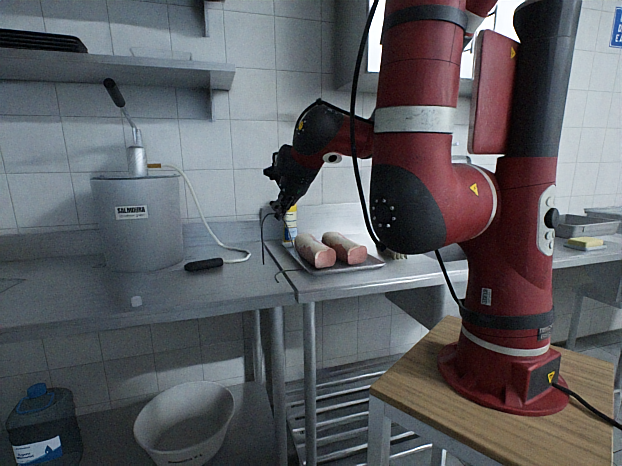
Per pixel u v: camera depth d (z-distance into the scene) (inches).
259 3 50.79
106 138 48.80
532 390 20.58
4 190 46.61
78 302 33.24
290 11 52.28
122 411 56.00
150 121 49.97
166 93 49.79
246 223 56.77
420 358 26.00
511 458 17.19
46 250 49.04
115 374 56.58
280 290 35.62
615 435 59.28
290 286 36.73
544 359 20.94
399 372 24.31
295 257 45.15
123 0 45.88
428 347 27.51
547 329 20.50
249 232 57.26
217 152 53.65
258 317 59.32
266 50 52.49
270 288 36.22
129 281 39.02
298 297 35.67
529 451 17.58
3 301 33.74
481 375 21.95
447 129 16.50
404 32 15.52
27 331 28.81
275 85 54.01
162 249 43.09
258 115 54.25
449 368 24.06
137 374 57.67
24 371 52.37
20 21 43.24
